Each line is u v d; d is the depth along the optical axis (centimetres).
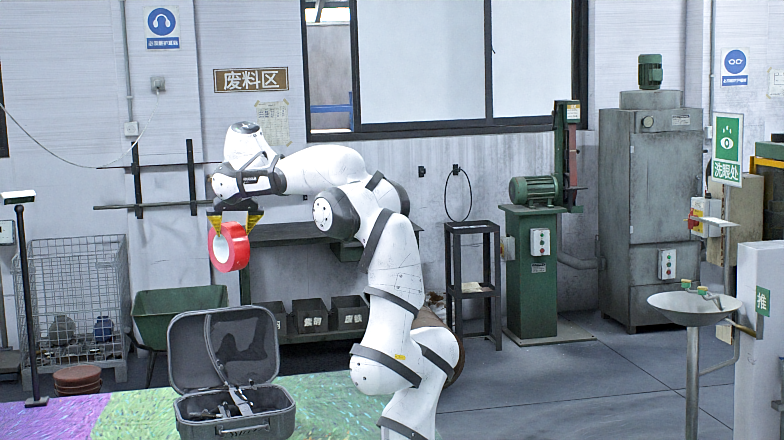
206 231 632.8
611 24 692.6
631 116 628.1
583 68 706.0
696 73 692.9
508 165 693.1
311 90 904.2
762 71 693.9
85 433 257.9
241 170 218.3
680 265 650.7
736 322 333.5
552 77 708.2
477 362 602.8
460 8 683.6
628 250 641.9
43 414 273.4
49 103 625.8
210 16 637.5
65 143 631.4
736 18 683.9
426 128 690.5
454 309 663.8
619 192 650.1
